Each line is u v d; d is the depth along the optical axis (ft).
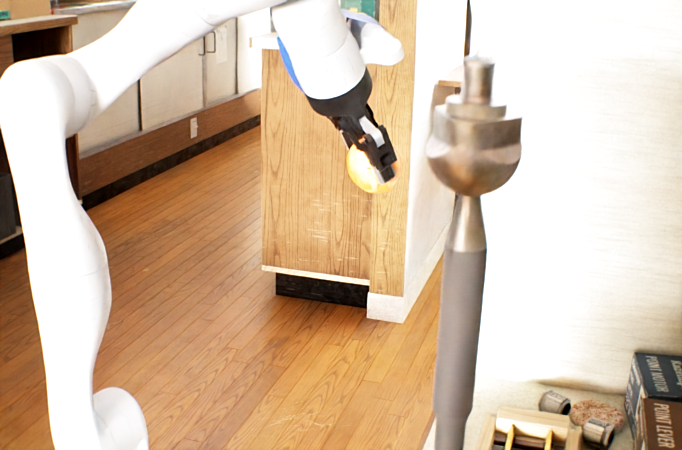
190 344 8.334
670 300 3.569
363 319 9.023
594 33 3.327
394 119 8.281
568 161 3.526
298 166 8.993
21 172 2.845
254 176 14.522
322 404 7.298
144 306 9.180
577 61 3.384
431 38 8.837
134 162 13.474
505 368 3.916
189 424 6.909
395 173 3.226
